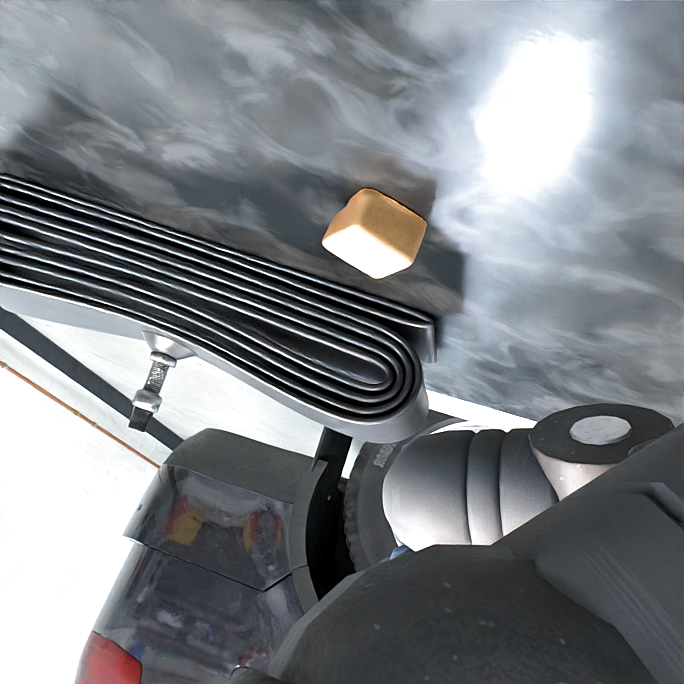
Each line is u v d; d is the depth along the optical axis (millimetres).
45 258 421
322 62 258
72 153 386
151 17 272
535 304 345
